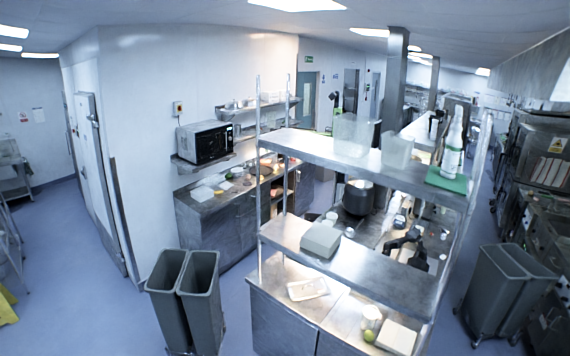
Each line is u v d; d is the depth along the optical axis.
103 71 2.090
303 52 5.078
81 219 4.215
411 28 2.287
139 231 2.810
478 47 2.528
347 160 1.288
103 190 2.694
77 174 4.606
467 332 2.442
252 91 3.768
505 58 3.029
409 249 2.307
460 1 1.144
